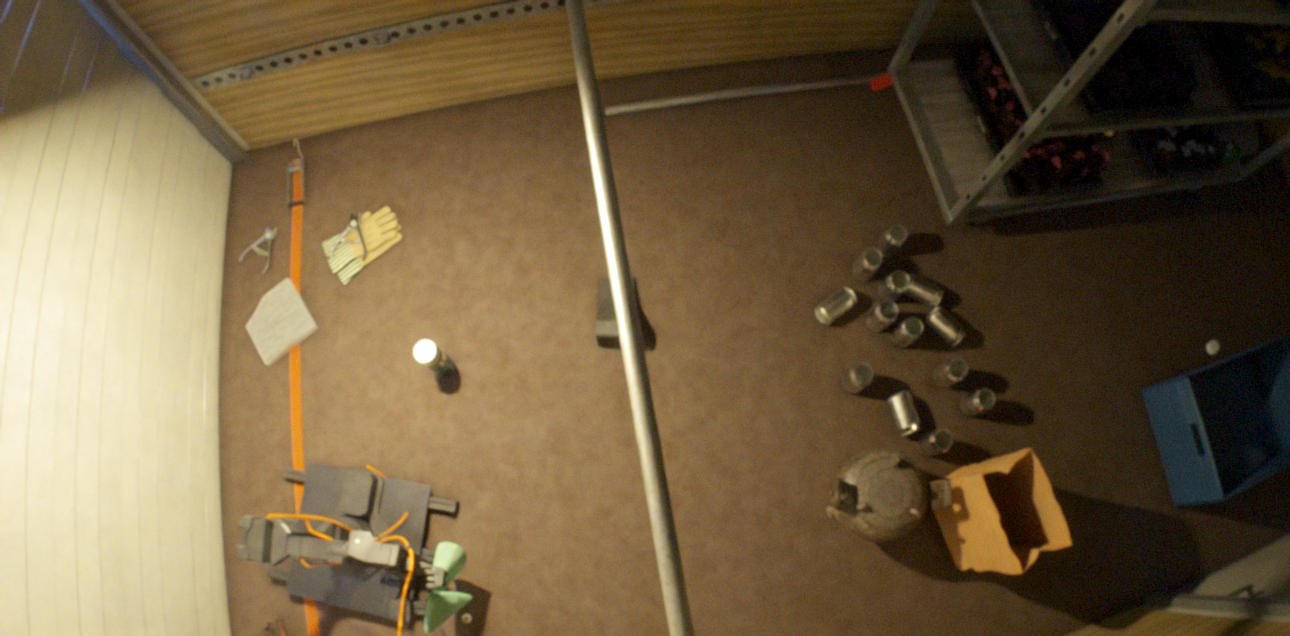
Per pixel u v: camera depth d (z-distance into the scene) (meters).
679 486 1.740
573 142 2.092
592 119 1.075
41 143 1.159
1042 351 1.831
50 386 1.122
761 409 1.803
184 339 1.703
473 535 1.705
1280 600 1.079
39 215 1.145
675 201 2.015
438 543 1.698
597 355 1.863
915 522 1.504
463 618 1.619
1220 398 1.745
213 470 1.728
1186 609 1.374
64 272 1.213
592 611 1.635
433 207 2.028
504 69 2.029
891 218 1.984
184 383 1.667
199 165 1.889
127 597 1.227
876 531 1.498
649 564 1.673
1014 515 1.547
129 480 1.342
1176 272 1.904
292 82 1.861
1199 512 1.637
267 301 1.911
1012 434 1.753
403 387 1.842
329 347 1.885
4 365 0.999
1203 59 1.443
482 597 1.649
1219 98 1.399
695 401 1.815
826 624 1.606
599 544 1.693
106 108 1.411
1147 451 1.713
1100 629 1.484
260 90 1.855
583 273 1.944
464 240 1.988
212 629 1.523
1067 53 1.378
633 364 0.940
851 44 2.166
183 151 1.789
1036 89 1.396
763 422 1.791
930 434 1.674
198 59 1.657
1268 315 1.840
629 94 2.149
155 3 1.422
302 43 1.719
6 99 1.041
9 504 0.943
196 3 1.469
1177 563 1.592
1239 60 1.351
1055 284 1.901
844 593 1.631
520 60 2.003
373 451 1.782
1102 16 1.330
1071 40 1.442
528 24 1.856
